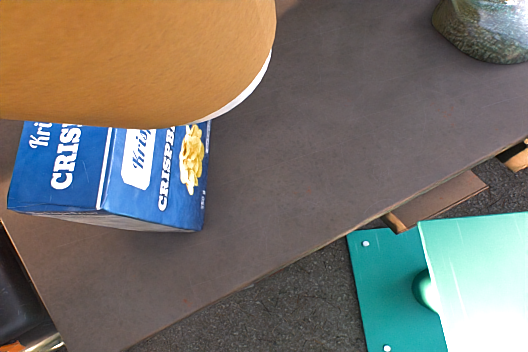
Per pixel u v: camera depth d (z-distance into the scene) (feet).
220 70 0.194
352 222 1.161
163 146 0.940
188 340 4.078
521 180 4.054
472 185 2.064
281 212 1.203
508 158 2.387
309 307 3.994
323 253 4.136
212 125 1.332
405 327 3.768
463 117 1.206
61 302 1.224
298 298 4.028
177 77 0.167
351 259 4.036
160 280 1.197
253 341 3.977
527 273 1.497
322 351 3.852
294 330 3.950
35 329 2.677
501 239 1.547
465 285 1.517
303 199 1.205
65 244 1.282
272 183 1.236
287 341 3.929
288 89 1.329
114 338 1.165
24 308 2.451
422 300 3.489
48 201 0.717
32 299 2.556
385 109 1.254
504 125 1.180
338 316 3.927
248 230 1.202
